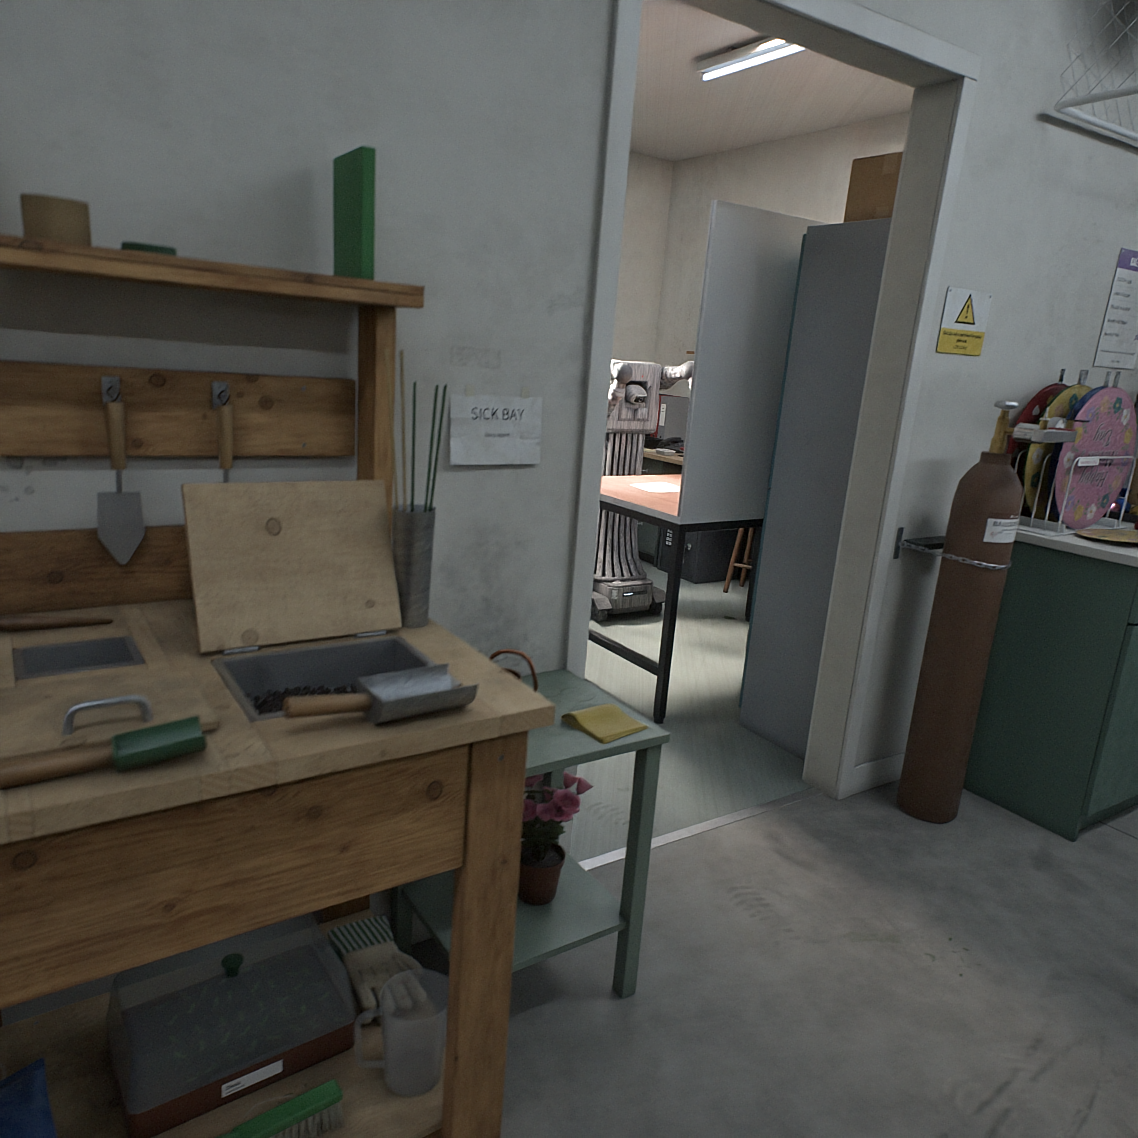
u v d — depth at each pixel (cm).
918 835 263.2
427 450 171.4
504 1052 133.6
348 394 157.5
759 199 558.7
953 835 264.9
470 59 157.3
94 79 128.3
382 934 170.0
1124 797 275.1
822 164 516.4
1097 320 295.6
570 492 193.2
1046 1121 166.8
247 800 100.6
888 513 256.9
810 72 416.8
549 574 195.6
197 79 135.2
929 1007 192.9
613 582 444.8
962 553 252.1
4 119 123.9
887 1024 186.8
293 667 130.6
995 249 255.5
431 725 108.9
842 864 244.5
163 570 147.6
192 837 98.1
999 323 265.9
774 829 259.7
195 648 128.7
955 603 255.4
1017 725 277.9
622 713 178.7
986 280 256.9
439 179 159.5
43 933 91.9
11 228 127.2
